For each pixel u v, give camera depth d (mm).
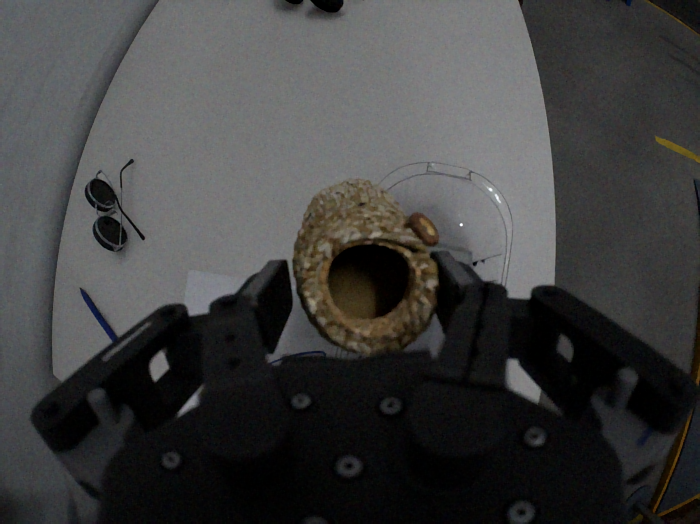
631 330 925
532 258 281
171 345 80
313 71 341
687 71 958
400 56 328
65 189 385
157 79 387
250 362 52
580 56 1087
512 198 291
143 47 412
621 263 966
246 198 330
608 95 1045
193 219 338
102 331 343
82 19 290
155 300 333
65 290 365
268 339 101
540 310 76
